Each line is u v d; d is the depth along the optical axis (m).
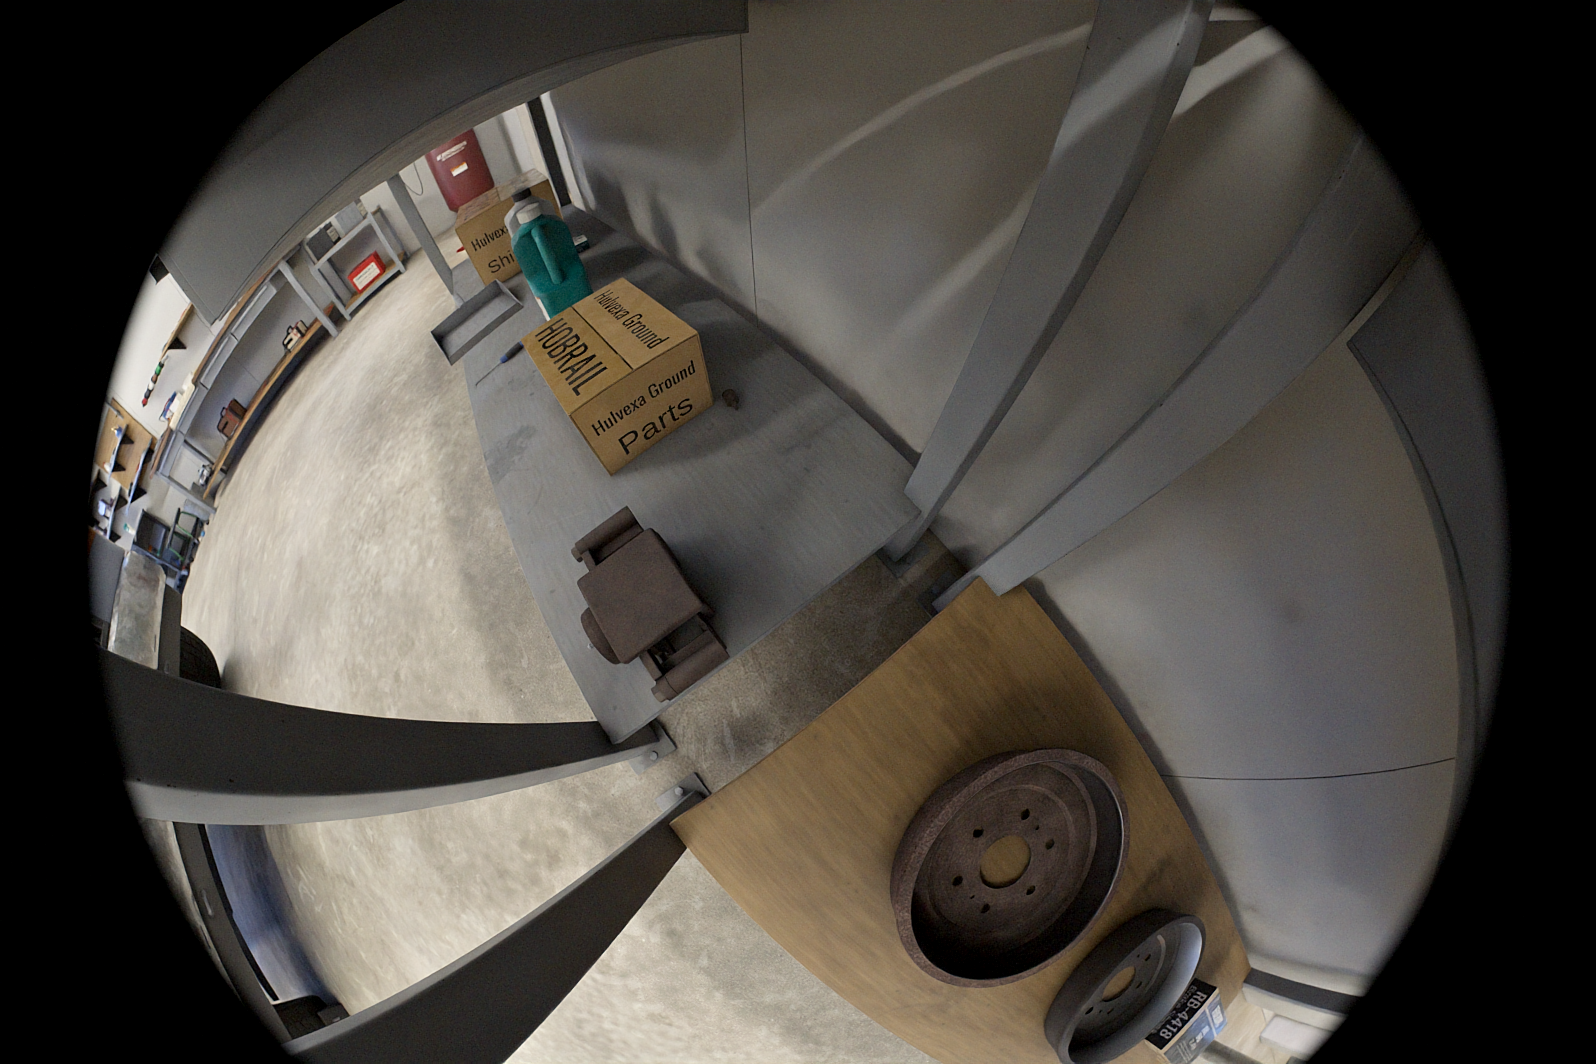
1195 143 0.072
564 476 0.559
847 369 0.639
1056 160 0.130
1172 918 0.257
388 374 0.984
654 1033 0.378
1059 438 0.383
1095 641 0.503
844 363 0.634
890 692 0.462
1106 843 0.344
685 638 0.480
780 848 0.394
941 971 0.273
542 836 0.532
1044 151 0.174
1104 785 0.354
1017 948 0.314
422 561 0.710
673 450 0.575
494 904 0.457
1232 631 0.271
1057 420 0.370
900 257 0.390
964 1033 0.269
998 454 0.483
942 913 0.352
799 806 0.413
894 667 0.473
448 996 0.053
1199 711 0.351
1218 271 0.132
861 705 0.457
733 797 0.415
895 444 0.669
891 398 0.597
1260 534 0.207
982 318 0.366
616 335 0.468
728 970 0.460
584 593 0.396
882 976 0.324
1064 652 0.479
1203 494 0.253
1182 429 0.182
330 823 0.421
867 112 0.250
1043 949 0.288
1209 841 0.373
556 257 0.539
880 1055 0.368
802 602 0.499
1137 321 0.224
